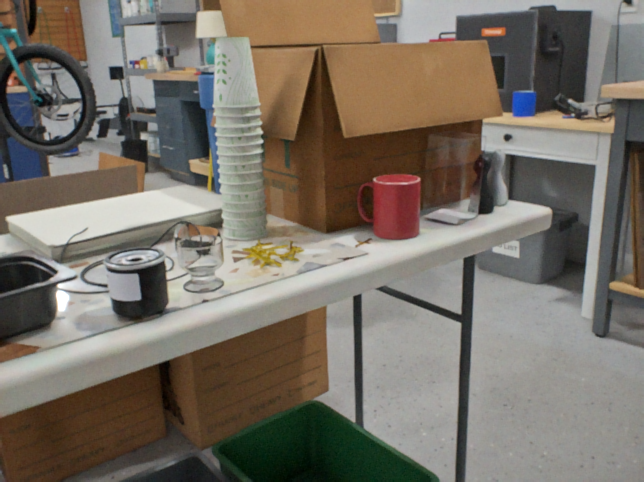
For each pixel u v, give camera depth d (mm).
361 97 1038
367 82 1049
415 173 1202
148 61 5603
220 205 1184
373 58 1062
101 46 7510
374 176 1141
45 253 994
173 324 758
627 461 1616
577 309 2539
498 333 2353
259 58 1144
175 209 1166
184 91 4809
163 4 6013
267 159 1212
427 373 2084
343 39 1412
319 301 888
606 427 1761
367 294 2766
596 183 2308
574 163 3000
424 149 1202
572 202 3051
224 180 1053
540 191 3179
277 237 1082
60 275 745
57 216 1144
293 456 1524
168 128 5175
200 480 1351
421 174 1213
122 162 1686
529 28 2543
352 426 1431
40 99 2808
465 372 1365
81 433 1624
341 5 1422
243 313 809
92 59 7842
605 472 1578
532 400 1906
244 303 815
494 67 3057
